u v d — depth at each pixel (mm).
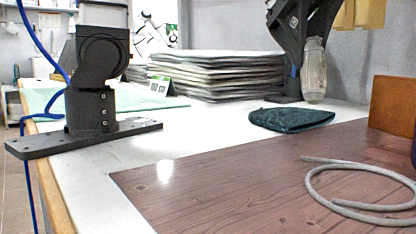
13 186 2066
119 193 245
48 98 676
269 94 827
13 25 3744
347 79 854
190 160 318
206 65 697
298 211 222
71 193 240
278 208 225
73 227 195
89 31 344
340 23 563
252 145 378
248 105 703
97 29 347
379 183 277
